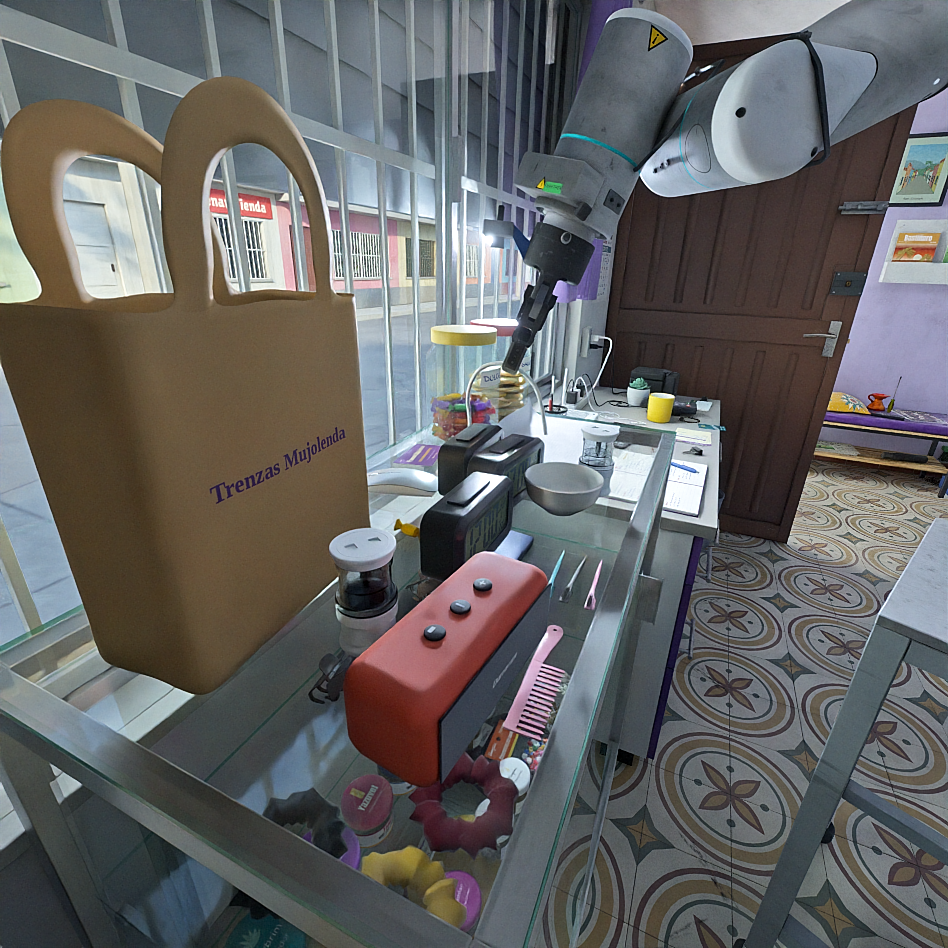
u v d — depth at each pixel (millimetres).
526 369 934
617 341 2535
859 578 2266
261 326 338
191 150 267
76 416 288
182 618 322
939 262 3061
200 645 334
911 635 627
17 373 287
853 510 2925
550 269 568
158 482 287
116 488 296
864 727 694
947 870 1156
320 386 413
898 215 3074
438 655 296
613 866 1145
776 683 1671
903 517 2858
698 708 1566
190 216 273
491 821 522
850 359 3419
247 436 343
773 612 2022
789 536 2613
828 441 3638
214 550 332
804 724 1521
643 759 1398
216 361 311
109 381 263
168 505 295
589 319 2174
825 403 2246
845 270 2059
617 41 489
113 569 328
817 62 399
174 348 282
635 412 1847
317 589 452
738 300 2253
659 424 1711
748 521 2558
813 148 434
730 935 1031
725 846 1191
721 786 1330
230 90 283
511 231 575
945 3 407
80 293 330
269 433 361
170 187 259
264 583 385
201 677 341
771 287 2193
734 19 2344
